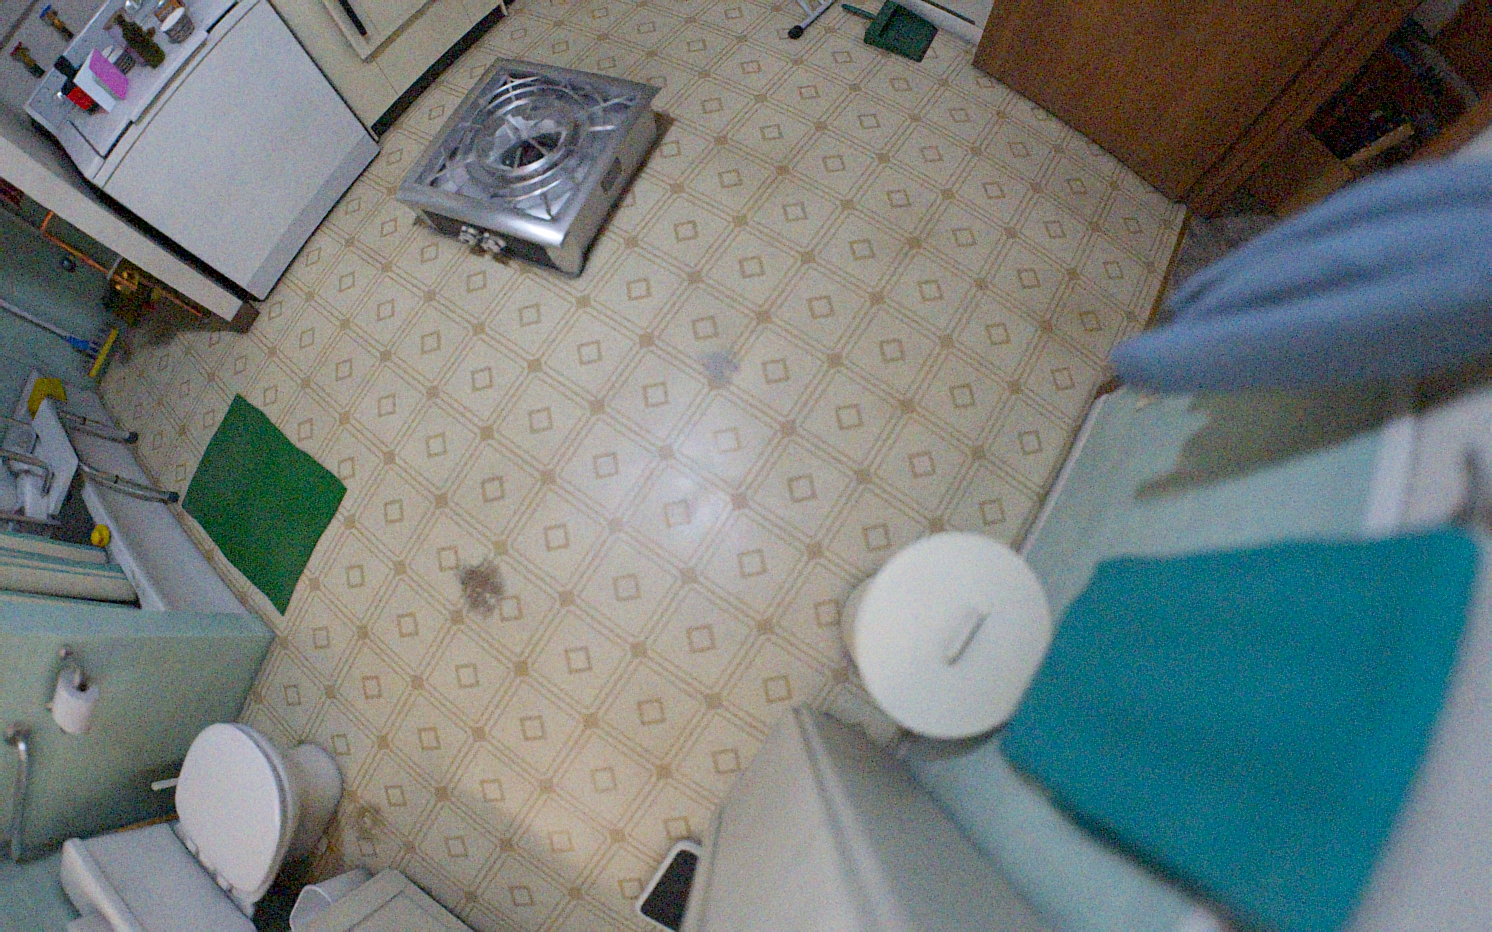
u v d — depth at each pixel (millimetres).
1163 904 457
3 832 641
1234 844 355
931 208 1806
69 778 886
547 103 1646
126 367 1804
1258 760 385
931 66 1911
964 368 1719
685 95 1896
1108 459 1362
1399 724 263
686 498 1672
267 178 1513
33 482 1125
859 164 1835
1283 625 442
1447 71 2142
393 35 1612
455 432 1715
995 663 1046
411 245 1825
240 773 1141
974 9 1789
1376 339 398
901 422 1696
